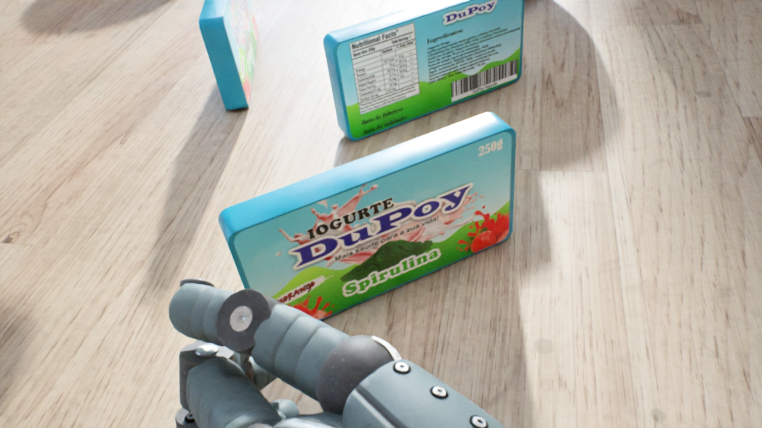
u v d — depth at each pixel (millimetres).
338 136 456
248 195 415
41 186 453
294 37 596
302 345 128
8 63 630
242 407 127
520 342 301
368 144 444
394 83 433
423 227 316
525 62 507
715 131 408
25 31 692
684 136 408
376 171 288
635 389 275
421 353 302
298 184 287
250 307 136
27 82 590
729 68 464
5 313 357
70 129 512
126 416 295
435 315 319
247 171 436
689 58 481
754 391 267
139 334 333
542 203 375
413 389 114
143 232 398
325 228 288
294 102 502
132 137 490
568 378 283
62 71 600
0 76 608
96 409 300
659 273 323
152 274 368
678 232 343
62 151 487
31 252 397
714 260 325
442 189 306
